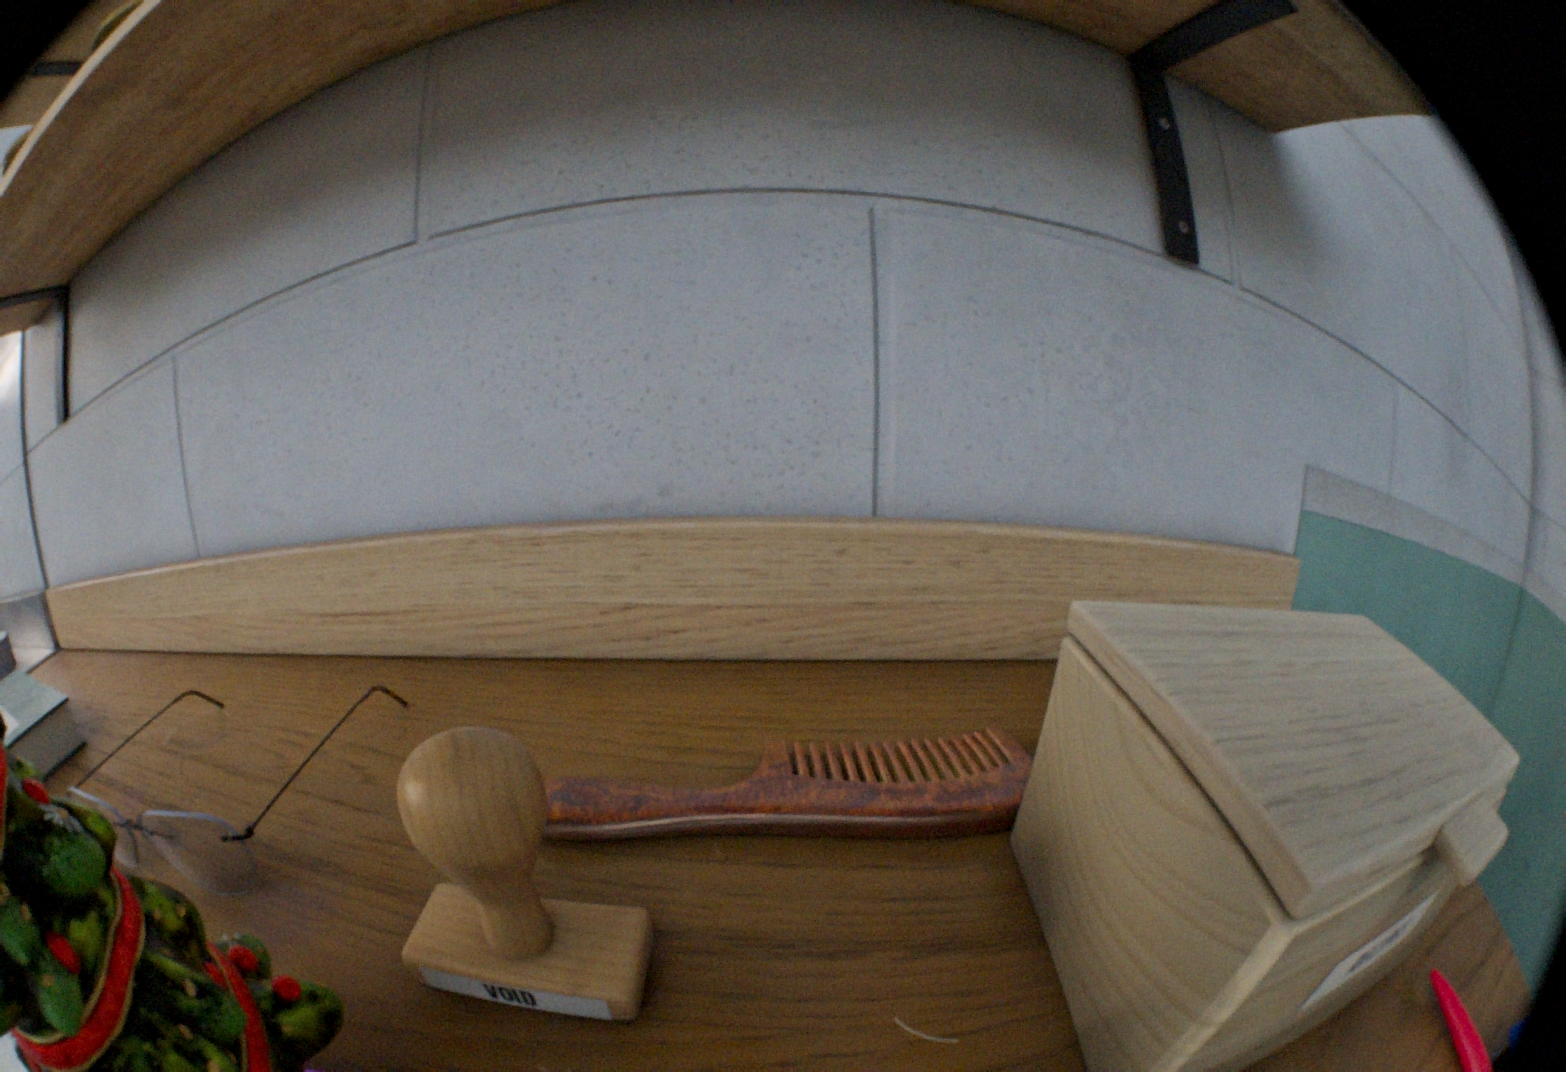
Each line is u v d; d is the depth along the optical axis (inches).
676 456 11.15
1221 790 3.02
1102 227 8.18
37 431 10.91
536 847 4.66
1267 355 8.47
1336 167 4.76
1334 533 9.82
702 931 6.23
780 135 8.28
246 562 11.93
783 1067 4.62
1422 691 3.12
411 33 6.31
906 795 7.52
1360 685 3.50
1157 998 3.22
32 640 14.60
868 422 10.59
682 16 6.99
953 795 7.44
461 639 12.32
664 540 11.13
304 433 11.22
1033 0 5.05
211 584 12.29
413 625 12.27
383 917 6.13
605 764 9.14
